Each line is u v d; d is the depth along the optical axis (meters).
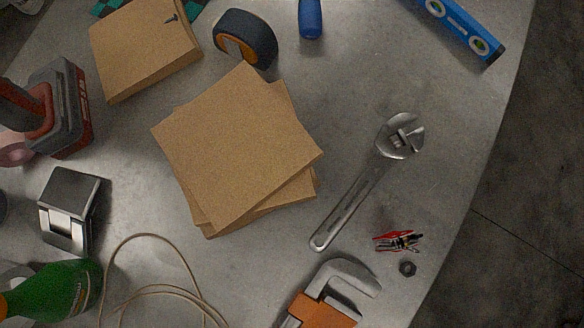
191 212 0.376
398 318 0.402
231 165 0.369
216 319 0.400
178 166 0.369
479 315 1.266
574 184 1.353
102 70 0.418
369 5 0.466
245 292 0.406
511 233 1.318
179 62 0.428
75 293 0.335
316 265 0.412
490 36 0.419
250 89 0.382
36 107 0.327
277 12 0.463
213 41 0.456
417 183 0.428
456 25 0.443
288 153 0.371
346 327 0.372
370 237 0.417
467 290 1.284
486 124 0.441
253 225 0.419
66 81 0.387
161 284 0.403
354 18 0.463
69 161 0.429
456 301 1.277
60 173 0.403
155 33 0.424
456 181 0.428
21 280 0.377
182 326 0.398
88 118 0.428
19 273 0.353
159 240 0.415
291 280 0.409
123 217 0.418
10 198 0.420
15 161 0.405
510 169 1.361
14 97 0.289
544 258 1.300
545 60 1.449
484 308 1.270
